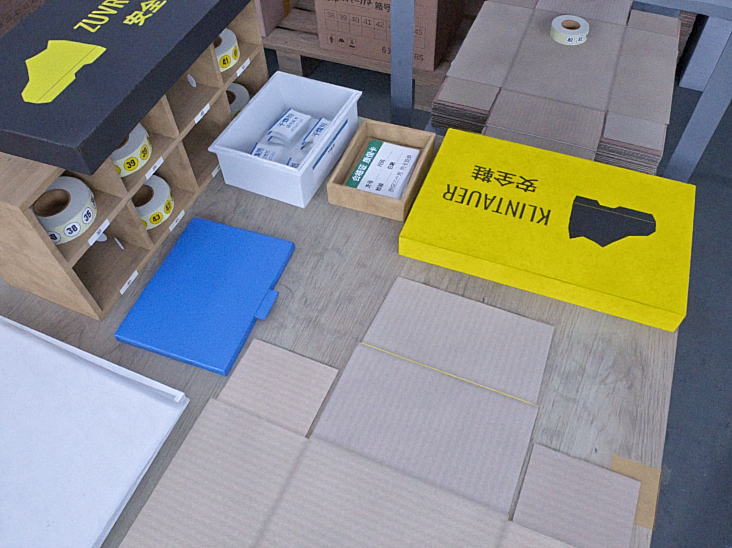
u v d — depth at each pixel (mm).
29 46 625
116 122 561
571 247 686
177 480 572
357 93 819
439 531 537
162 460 586
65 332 680
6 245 618
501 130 1091
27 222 547
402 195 777
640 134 1075
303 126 864
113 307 699
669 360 634
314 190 794
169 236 762
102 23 647
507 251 686
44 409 598
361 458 580
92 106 556
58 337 676
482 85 1174
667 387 615
